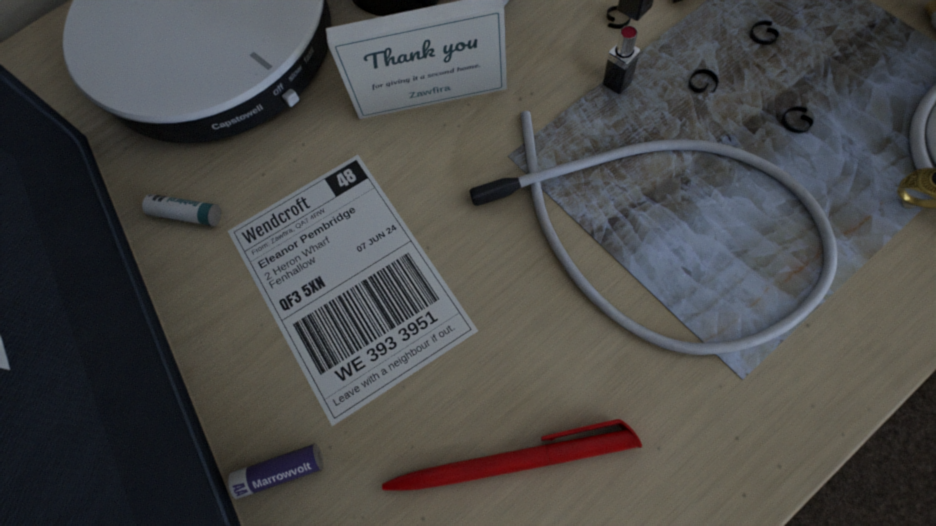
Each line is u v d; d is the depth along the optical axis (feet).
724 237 1.170
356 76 1.230
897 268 1.118
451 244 1.223
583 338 1.125
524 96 1.341
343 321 1.182
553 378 1.103
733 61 1.319
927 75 1.261
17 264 0.829
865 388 1.045
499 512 1.027
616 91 1.310
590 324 1.134
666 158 1.246
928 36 1.300
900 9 1.333
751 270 1.140
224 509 1.027
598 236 1.195
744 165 1.223
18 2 1.594
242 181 1.328
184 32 1.328
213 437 1.122
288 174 1.323
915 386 1.040
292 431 1.112
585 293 1.142
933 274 1.108
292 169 1.327
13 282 0.797
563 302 1.155
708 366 1.084
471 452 1.068
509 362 1.121
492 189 1.215
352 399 1.122
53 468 0.673
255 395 1.144
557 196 1.237
